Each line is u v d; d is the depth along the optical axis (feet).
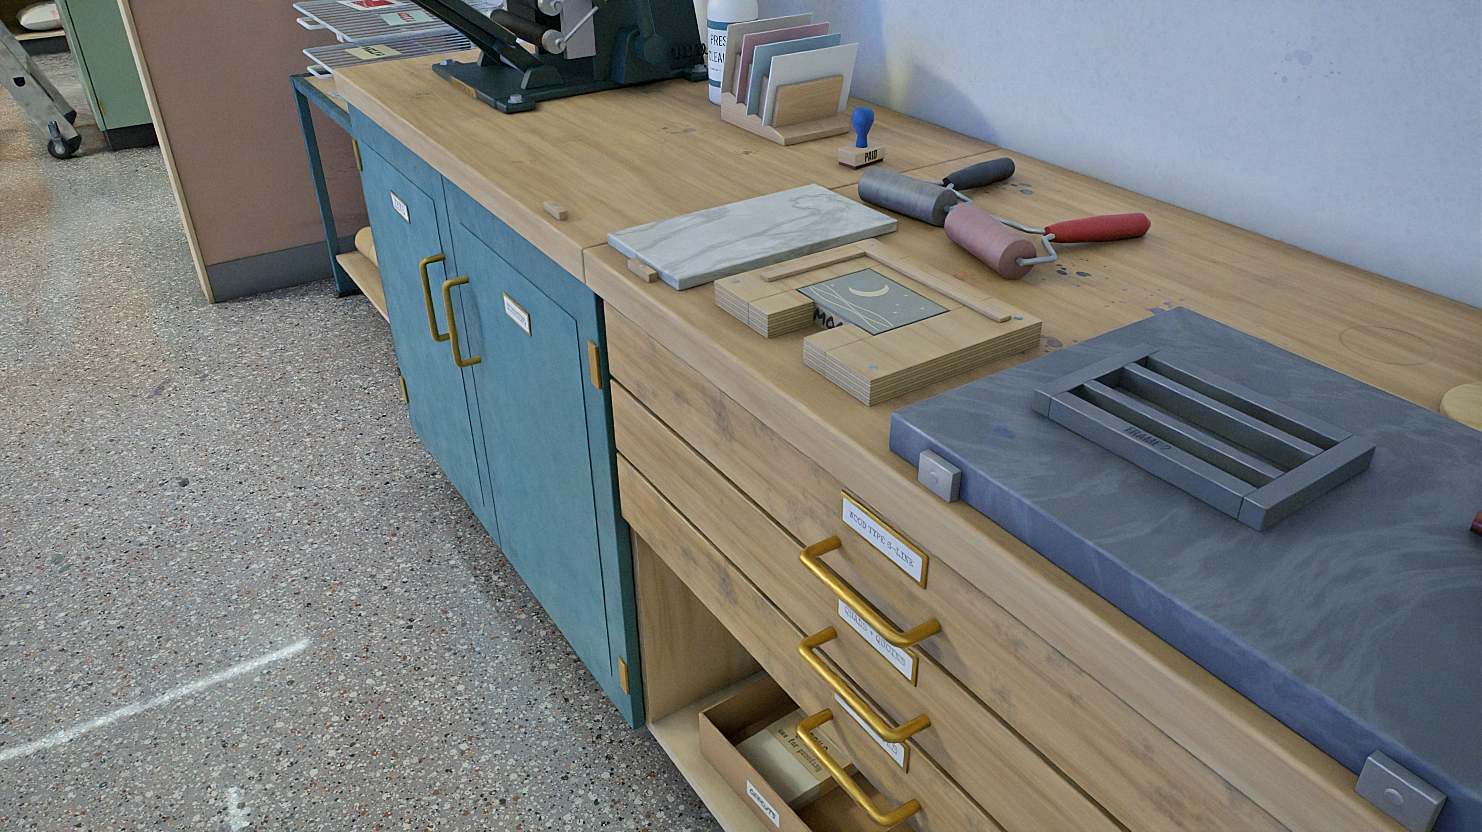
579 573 4.510
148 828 4.520
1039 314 2.917
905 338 2.650
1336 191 3.154
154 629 5.584
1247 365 2.446
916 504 2.231
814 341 2.644
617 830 4.470
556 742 4.883
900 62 4.587
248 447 7.097
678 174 3.991
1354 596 1.764
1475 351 2.692
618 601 4.192
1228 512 1.956
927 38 4.407
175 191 8.669
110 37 12.249
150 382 7.893
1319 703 1.587
